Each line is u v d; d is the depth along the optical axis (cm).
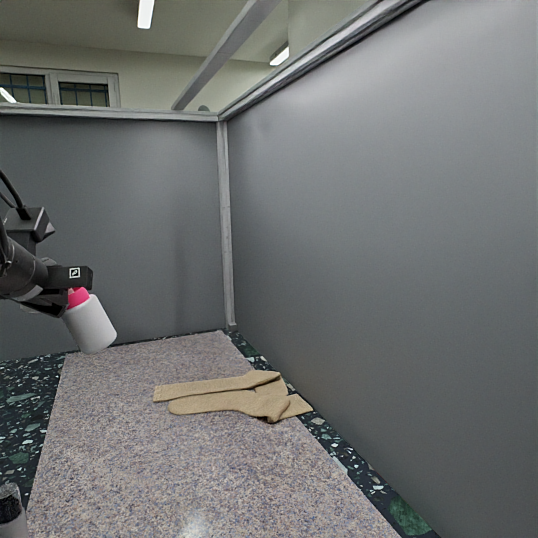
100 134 126.9
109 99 372.1
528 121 41.3
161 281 142.2
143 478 72.9
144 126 131.4
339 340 81.2
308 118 84.4
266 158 107.9
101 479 72.9
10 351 127.9
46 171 123.1
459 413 53.6
